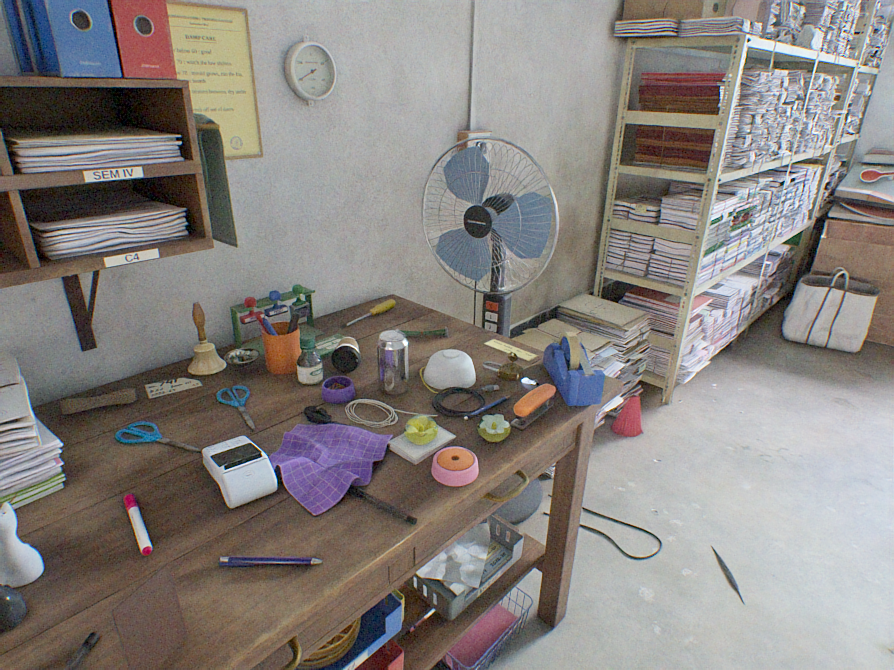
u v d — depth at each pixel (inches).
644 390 108.74
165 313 50.47
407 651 48.53
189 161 35.73
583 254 103.94
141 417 43.11
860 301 122.10
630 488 82.05
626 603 63.71
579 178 95.06
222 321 54.79
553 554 57.10
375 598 34.98
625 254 102.95
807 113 118.55
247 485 33.79
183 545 31.40
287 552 31.10
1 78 27.95
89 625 26.68
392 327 60.01
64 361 45.59
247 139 51.04
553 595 58.90
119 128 38.61
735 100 83.21
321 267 61.51
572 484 52.55
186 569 29.87
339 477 35.66
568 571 58.24
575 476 52.05
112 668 24.76
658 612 62.70
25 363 43.61
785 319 135.66
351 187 61.28
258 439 40.81
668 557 70.10
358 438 40.43
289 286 59.22
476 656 56.42
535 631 60.20
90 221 33.59
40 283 42.77
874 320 130.75
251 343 55.24
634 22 85.63
